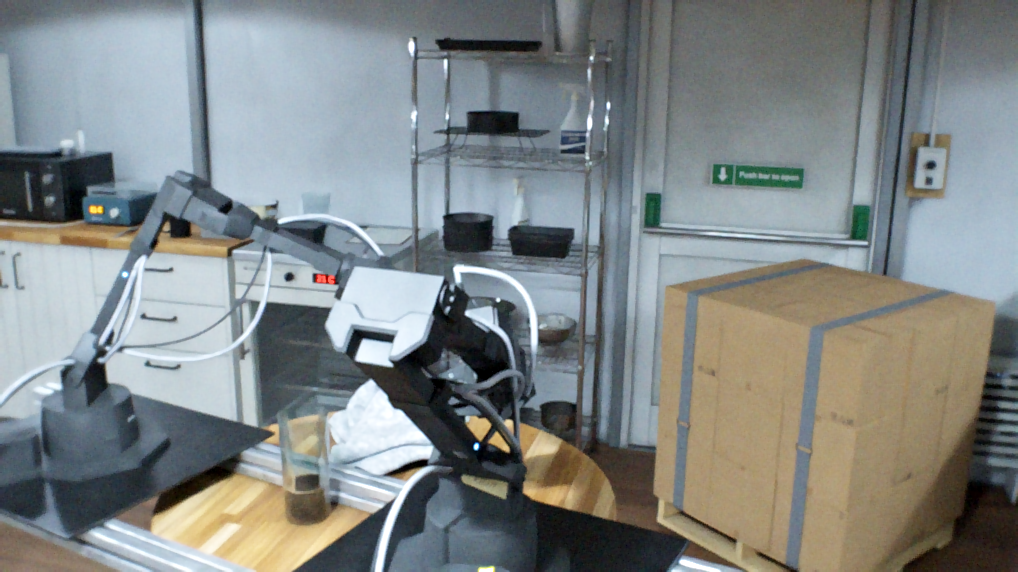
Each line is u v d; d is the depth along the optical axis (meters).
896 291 3.209
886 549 2.980
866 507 2.831
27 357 3.955
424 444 1.437
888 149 3.521
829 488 2.801
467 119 3.573
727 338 3.040
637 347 3.981
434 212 4.090
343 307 0.811
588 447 4.078
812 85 3.572
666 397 3.297
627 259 3.874
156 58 4.252
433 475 1.322
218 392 3.750
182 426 1.469
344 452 1.411
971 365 3.074
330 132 4.128
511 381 1.012
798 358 2.827
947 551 3.252
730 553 3.197
